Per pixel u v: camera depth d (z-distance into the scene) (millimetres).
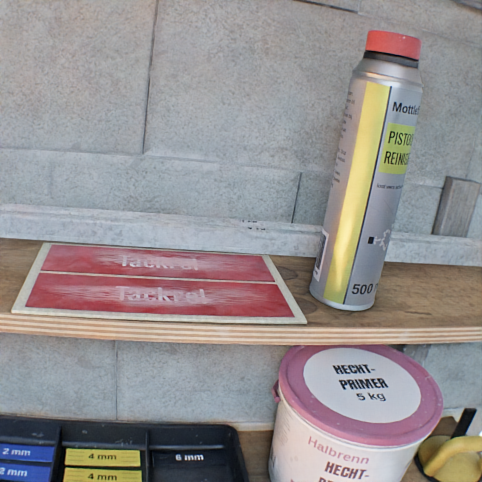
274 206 588
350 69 537
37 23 463
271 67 523
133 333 364
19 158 515
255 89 530
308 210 597
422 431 475
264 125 548
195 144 543
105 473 559
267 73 525
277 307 405
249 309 396
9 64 474
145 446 619
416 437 469
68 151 523
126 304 375
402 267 543
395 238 558
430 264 565
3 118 495
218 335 376
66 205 545
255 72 523
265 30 506
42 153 518
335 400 518
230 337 379
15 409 642
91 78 496
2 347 601
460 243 578
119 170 540
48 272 408
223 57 511
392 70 354
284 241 522
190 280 434
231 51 510
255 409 708
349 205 397
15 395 633
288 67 526
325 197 594
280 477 562
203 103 527
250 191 576
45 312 347
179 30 492
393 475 505
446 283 514
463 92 569
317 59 527
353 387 544
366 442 461
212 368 665
